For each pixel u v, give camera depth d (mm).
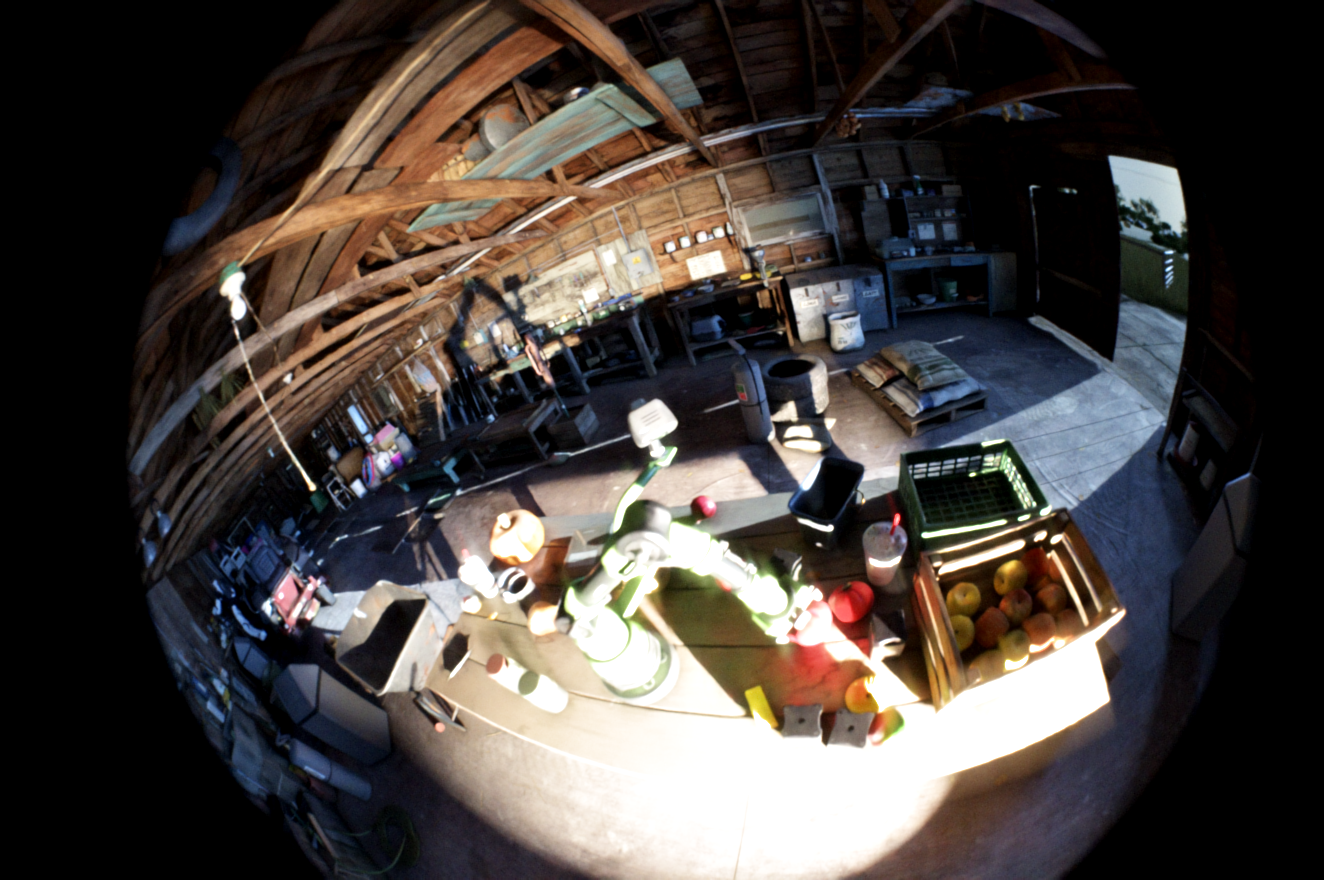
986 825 345
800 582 590
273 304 821
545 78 1686
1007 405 1973
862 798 688
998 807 379
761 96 2301
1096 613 290
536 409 3613
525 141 1282
